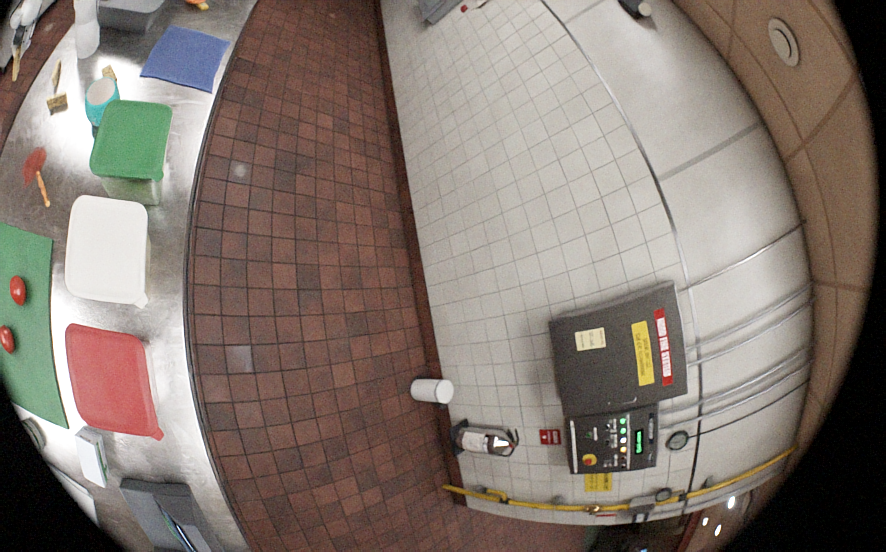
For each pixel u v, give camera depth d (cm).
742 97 71.9
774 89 43.4
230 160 153.4
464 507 148.4
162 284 45.9
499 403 151.1
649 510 47.9
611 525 269.4
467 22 224.0
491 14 204.7
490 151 190.2
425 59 258.3
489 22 205.5
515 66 183.0
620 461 77.3
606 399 90.9
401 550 96.5
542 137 163.1
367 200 224.0
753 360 50.7
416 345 199.9
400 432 156.4
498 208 179.5
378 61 315.6
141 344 27.3
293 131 196.7
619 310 98.7
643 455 70.1
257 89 184.2
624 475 78.4
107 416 14.7
